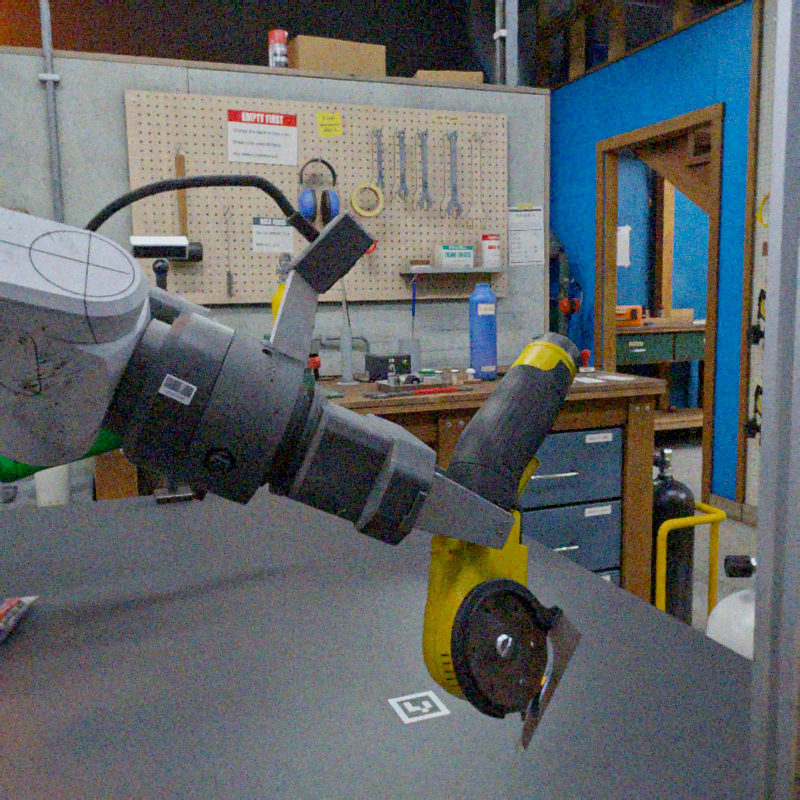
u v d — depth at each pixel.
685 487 2.494
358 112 2.519
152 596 0.926
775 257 0.262
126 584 0.967
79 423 0.410
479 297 2.319
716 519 2.429
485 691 0.424
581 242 5.075
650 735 0.620
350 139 2.520
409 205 2.612
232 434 0.402
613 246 4.878
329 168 2.459
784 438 0.268
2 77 2.194
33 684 0.721
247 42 5.020
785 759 0.271
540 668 0.452
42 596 0.933
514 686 0.437
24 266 0.367
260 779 0.573
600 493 2.300
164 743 0.621
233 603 0.900
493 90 2.697
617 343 5.316
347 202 2.539
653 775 0.569
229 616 0.864
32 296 0.360
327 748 0.610
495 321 2.343
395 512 0.408
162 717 0.660
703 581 3.124
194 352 0.402
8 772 0.587
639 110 4.458
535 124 2.763
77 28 4.686
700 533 3.732
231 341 0.420
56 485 1.928
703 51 3.967
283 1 5.070
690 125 4.061
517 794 0.550
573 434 2.246
